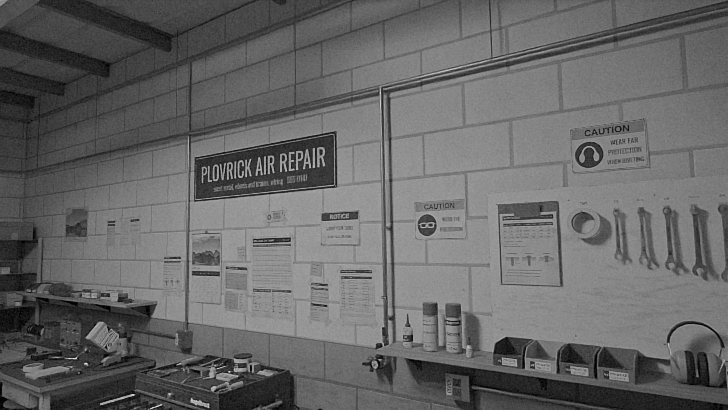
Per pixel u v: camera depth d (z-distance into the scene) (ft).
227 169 9.503
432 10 7.046
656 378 4.918
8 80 12.806
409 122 7.158
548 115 5.997
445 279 6.668
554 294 5.729
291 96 8.617
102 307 11.613
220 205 9.576
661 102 5.299
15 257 14.905
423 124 7.018
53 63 12.370
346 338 7.587
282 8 8.892
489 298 6.289
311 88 8.346
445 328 6.623
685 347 4.957
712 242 4.880
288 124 8.616
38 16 9.935
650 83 5.372
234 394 7.076
